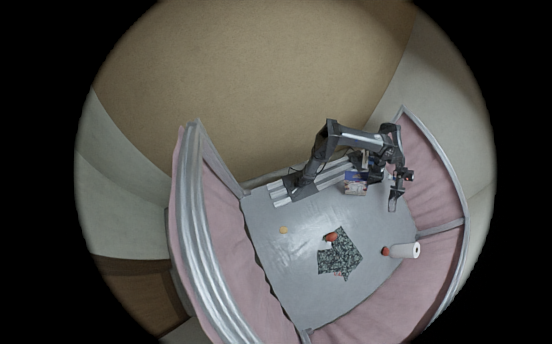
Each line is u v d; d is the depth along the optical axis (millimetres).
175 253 103
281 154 1386
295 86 720
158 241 828
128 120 283
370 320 191
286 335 194
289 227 648
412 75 552
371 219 680
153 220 896
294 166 1718
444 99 329
